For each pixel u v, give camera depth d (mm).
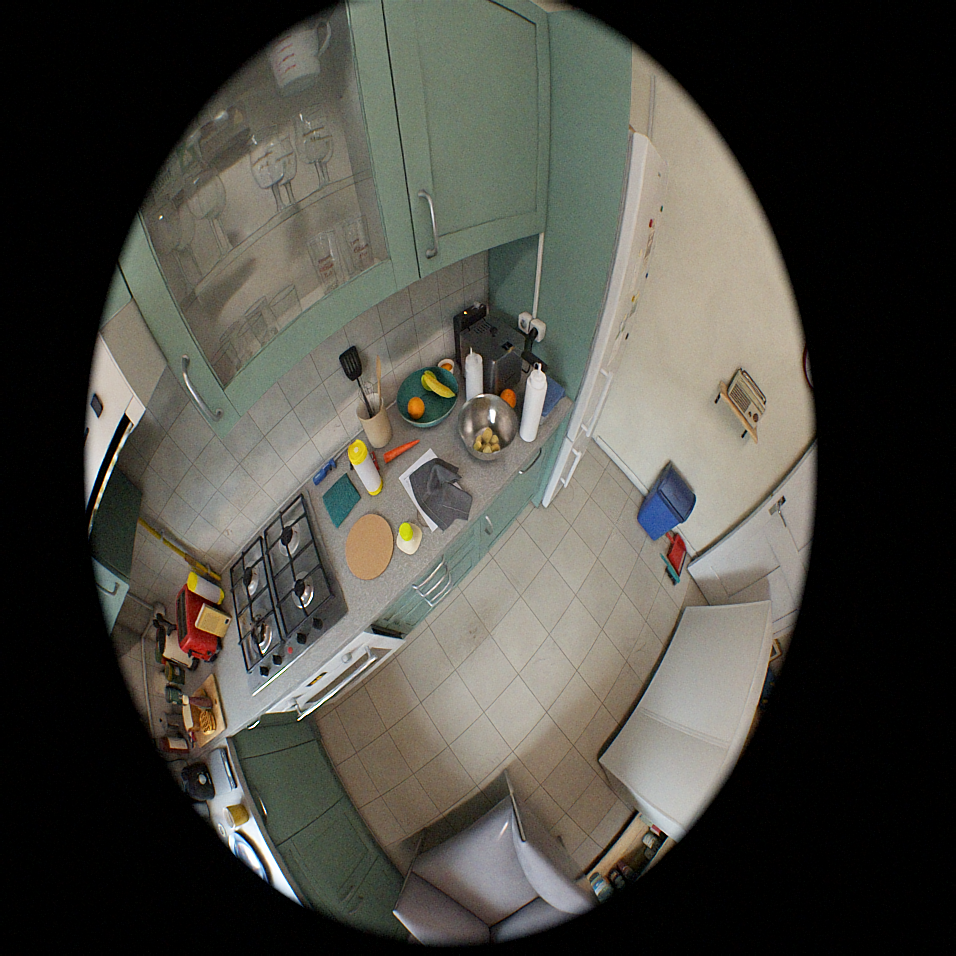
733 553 856
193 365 270
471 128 377
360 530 854
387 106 258
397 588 758
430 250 523
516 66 283
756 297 383
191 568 605
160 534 464
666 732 609
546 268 821
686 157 380
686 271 735
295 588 744
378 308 843
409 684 1318
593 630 1323
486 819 650
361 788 956
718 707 408
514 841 476
